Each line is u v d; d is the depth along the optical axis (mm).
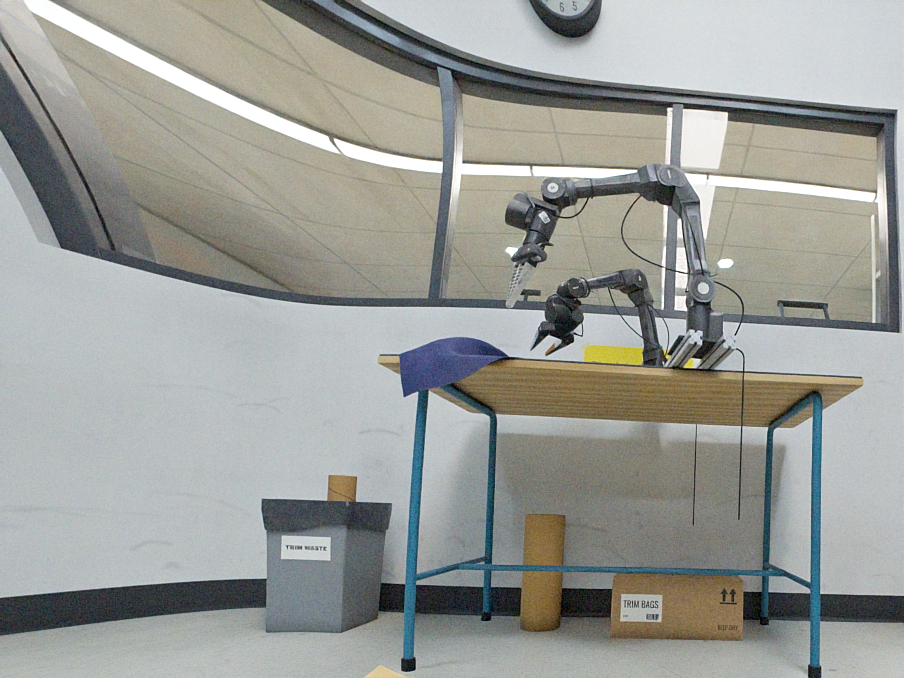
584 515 1807
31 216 1727
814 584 1210
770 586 1852
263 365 1735
